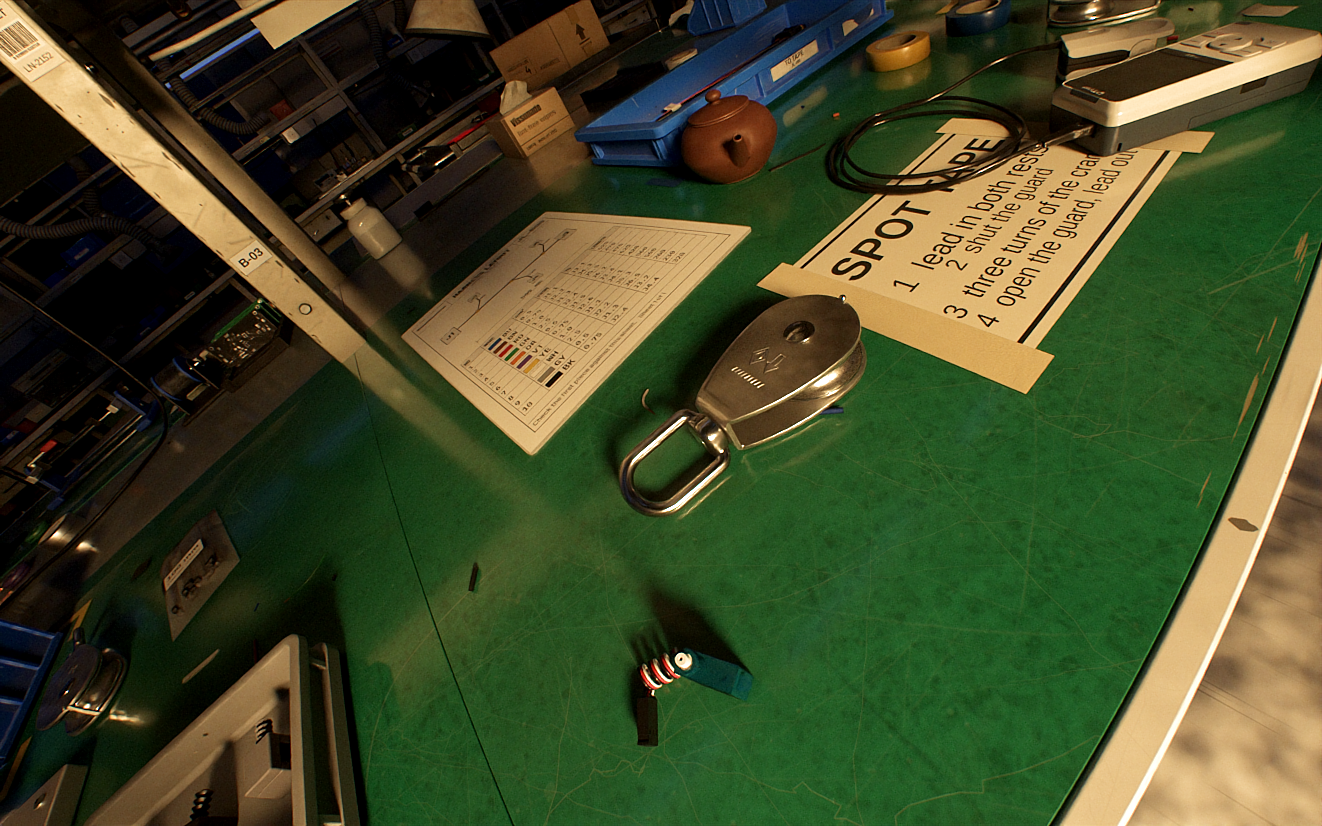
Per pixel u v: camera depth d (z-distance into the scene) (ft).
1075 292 0.616
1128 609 0.379
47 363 7.225
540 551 0.705
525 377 1.025
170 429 2.238
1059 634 0.391
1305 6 0.823
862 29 1.694
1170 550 0.391
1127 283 0.591
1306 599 0.613
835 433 0.638
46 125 1.594
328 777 0.526
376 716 0.616
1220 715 0.581
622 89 2.659
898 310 0.730
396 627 0.713
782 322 0.714
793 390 0.618
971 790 0.347
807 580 0.525
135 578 1.246
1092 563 0.414
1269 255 0.525
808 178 1.128
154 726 0.781
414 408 1.160
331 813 0.492
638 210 1.394
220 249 1.275
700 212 1.225
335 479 1.100
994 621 0.421
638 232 1.276
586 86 3.547
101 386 7.778
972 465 0.530
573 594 0.633
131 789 0.579
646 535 0.652
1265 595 0.639
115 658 0.981
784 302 0.743
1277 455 0.395
